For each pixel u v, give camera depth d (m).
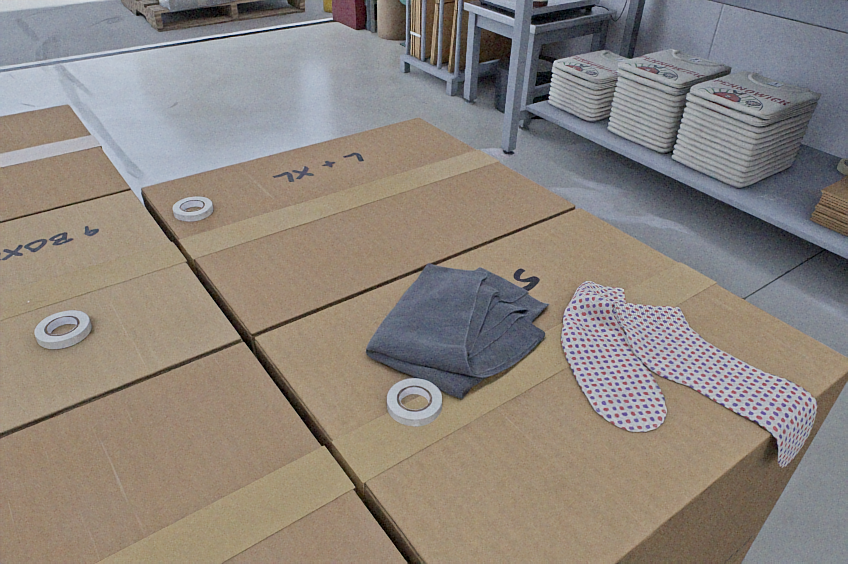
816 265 2.064
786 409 0.552
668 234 2.194
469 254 0.741
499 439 0.523
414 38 3.348
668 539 0.501
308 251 0.737
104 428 0.521
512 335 0.611
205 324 0.629
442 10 3.090
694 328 0.644
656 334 0.632
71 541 0.441
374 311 0.652
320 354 0.599
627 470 0.502
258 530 0.451
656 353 0.609
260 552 0.439
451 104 3.115
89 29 3.969
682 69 2.201
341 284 0.688
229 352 0.598
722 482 0.514
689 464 0.508
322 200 0.833
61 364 0.579
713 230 2.223
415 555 0.446
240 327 0.645
